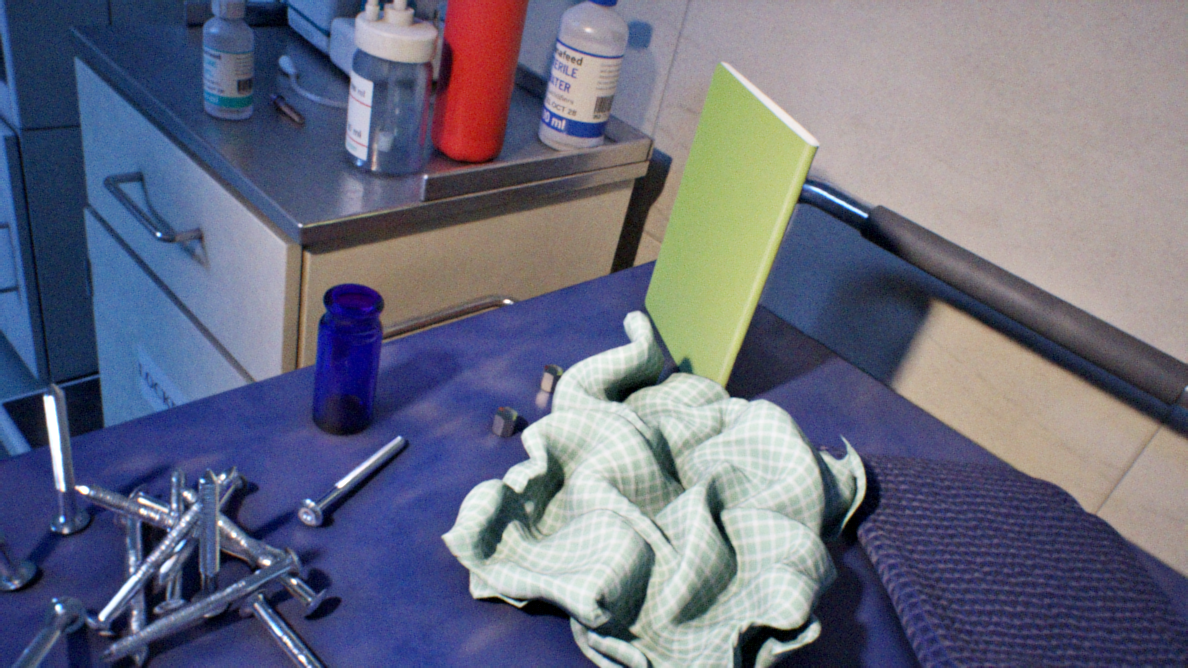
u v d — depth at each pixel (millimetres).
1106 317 770
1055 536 602
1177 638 555
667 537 476
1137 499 792
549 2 1113
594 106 910
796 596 426
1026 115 771
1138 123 717
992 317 837
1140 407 771
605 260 1036
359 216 727
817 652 486
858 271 919
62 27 1319
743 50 943
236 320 811
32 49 1307
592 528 456
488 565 455
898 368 916
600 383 565
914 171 851
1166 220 721
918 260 724
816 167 920
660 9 1002
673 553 456
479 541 452
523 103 1031
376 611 442
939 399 895
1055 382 813
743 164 601
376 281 792
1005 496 626
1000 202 805
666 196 1066
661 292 722
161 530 452
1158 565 622
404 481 519
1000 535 589
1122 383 775
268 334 773
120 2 1356
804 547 461
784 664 474
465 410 585
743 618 447
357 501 498
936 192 842
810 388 706
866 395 717
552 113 921
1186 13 678
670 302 705
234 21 776
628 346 563
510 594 443
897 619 520
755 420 530
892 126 854
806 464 507
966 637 501
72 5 1313
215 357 856
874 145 871
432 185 765
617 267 1152
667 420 565
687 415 571
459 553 446
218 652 405
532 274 950
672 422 564
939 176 836
